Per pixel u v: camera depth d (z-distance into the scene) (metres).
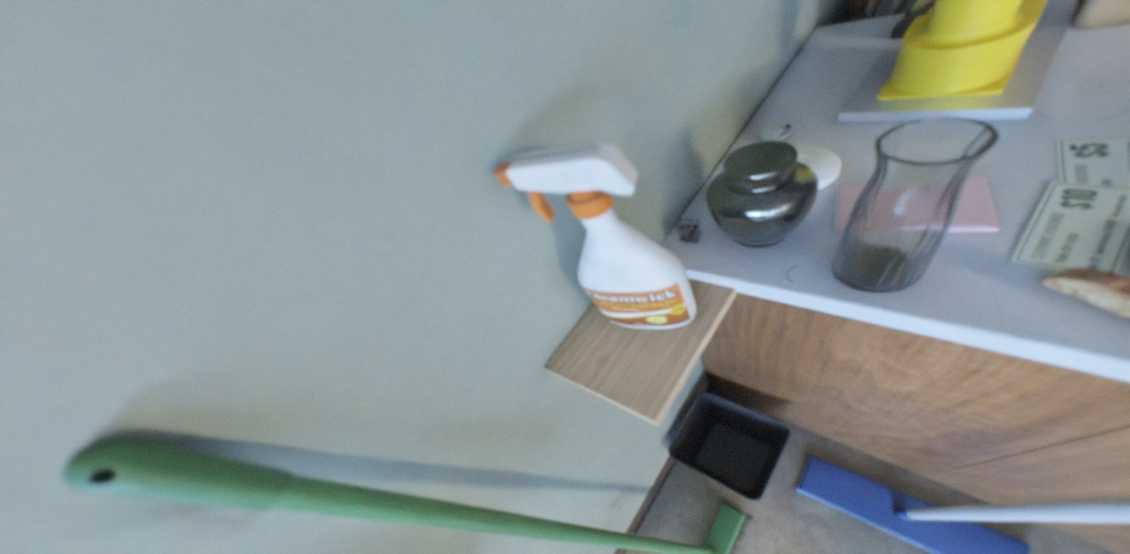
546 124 0.336
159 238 0.180
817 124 0.615
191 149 0.178
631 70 0.398
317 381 0.260
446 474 0.393
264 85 0.190
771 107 0.689
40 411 0.171
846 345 0.559
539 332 0.431
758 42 0.610
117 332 0.180
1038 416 0.479
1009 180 0.436
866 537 0.907
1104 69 0.477
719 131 0.613
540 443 0.518
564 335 0.472
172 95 0.168
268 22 0.183
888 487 0.938
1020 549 0.795
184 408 0.210
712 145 0.610
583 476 0.672
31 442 0.172
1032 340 0.339
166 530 0.223
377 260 0.263
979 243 0.406
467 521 0.340
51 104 0.146
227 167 0.190
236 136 0.188
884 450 0.901
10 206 0.147
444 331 0.328
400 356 0.303
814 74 0.700
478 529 0.352
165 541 0.224
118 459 0.181
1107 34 0.507
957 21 0.471
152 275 0.183
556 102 0.336
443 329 0.327
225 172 0.190
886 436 0.812
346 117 0.221
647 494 1.062
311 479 0.250
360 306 0.265
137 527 0.212
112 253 0.171
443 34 0.245
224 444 0.230
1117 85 0.457
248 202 0.200
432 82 0.250
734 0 0.508
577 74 0.343
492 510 0.374
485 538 0.494
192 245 0.190
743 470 1.083
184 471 0.197
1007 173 0.442
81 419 0.181
